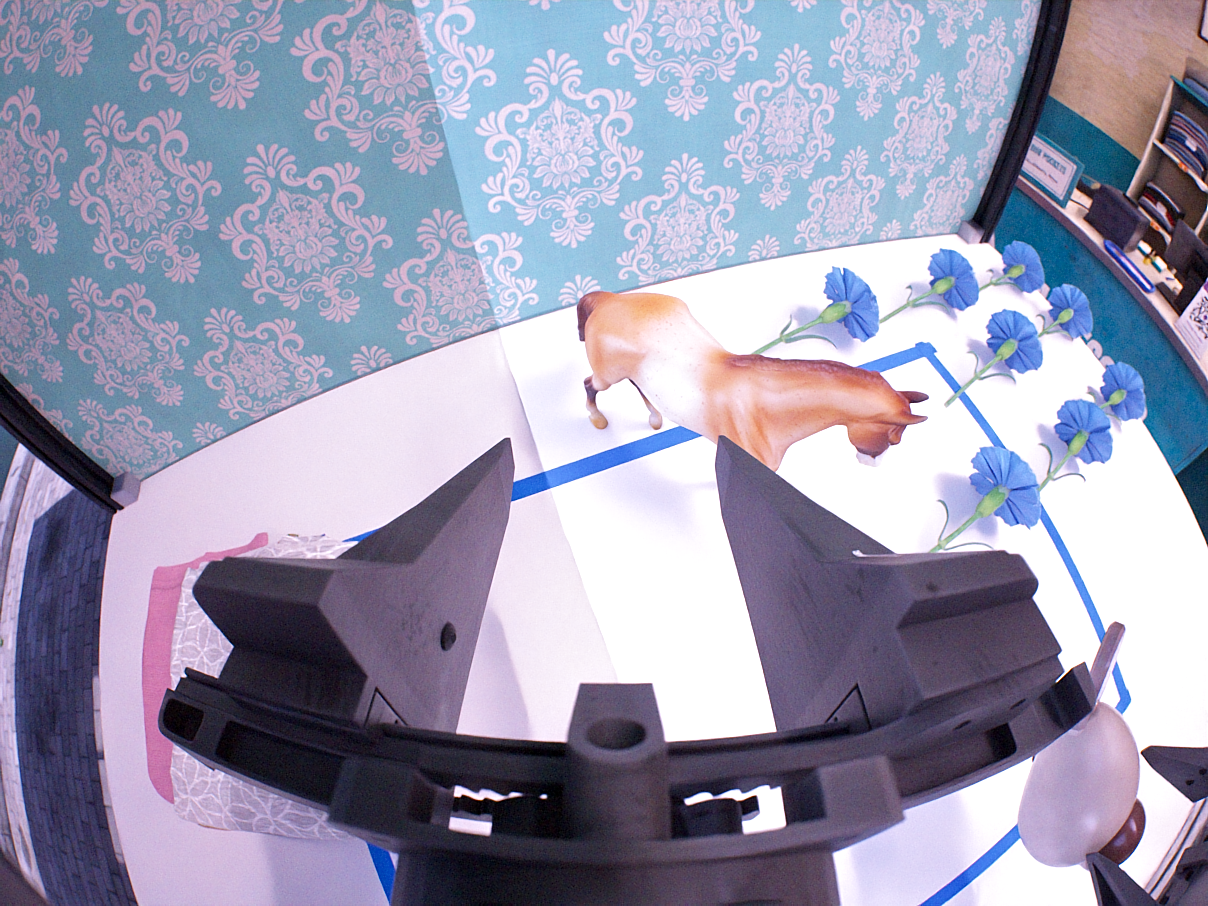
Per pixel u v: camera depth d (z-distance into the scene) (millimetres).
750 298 424
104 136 125
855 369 176
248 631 55
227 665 56
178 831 176
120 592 288
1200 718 125
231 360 320
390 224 297
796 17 234
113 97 110
